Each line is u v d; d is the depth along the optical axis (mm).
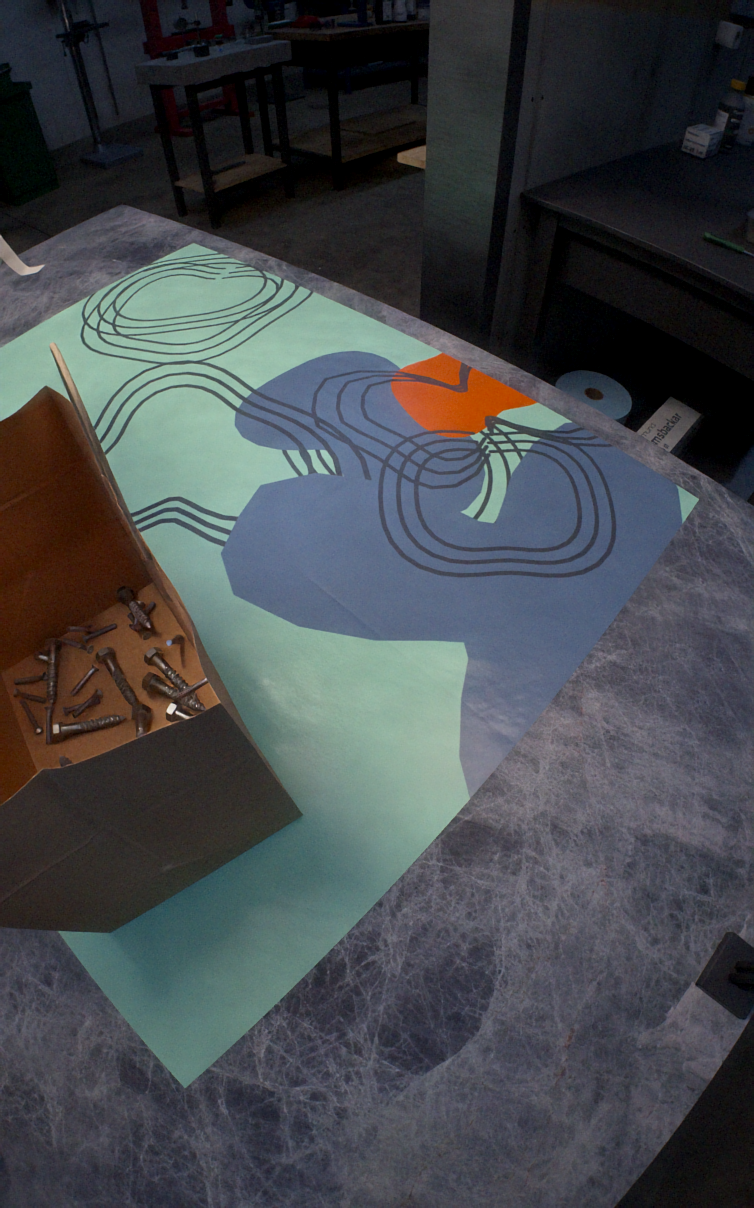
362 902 480
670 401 1381
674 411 1360
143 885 400
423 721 569
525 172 878
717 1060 383
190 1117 380
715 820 501
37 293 1072
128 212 1277
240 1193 345
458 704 577
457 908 475
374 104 4168
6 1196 323
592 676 588
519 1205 334
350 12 3917
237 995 438
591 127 914
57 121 3454
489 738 557
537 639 612
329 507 715
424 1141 370
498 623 624
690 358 1756
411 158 1063
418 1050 412
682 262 786
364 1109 386
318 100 4317
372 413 804
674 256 789
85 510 526
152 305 997
